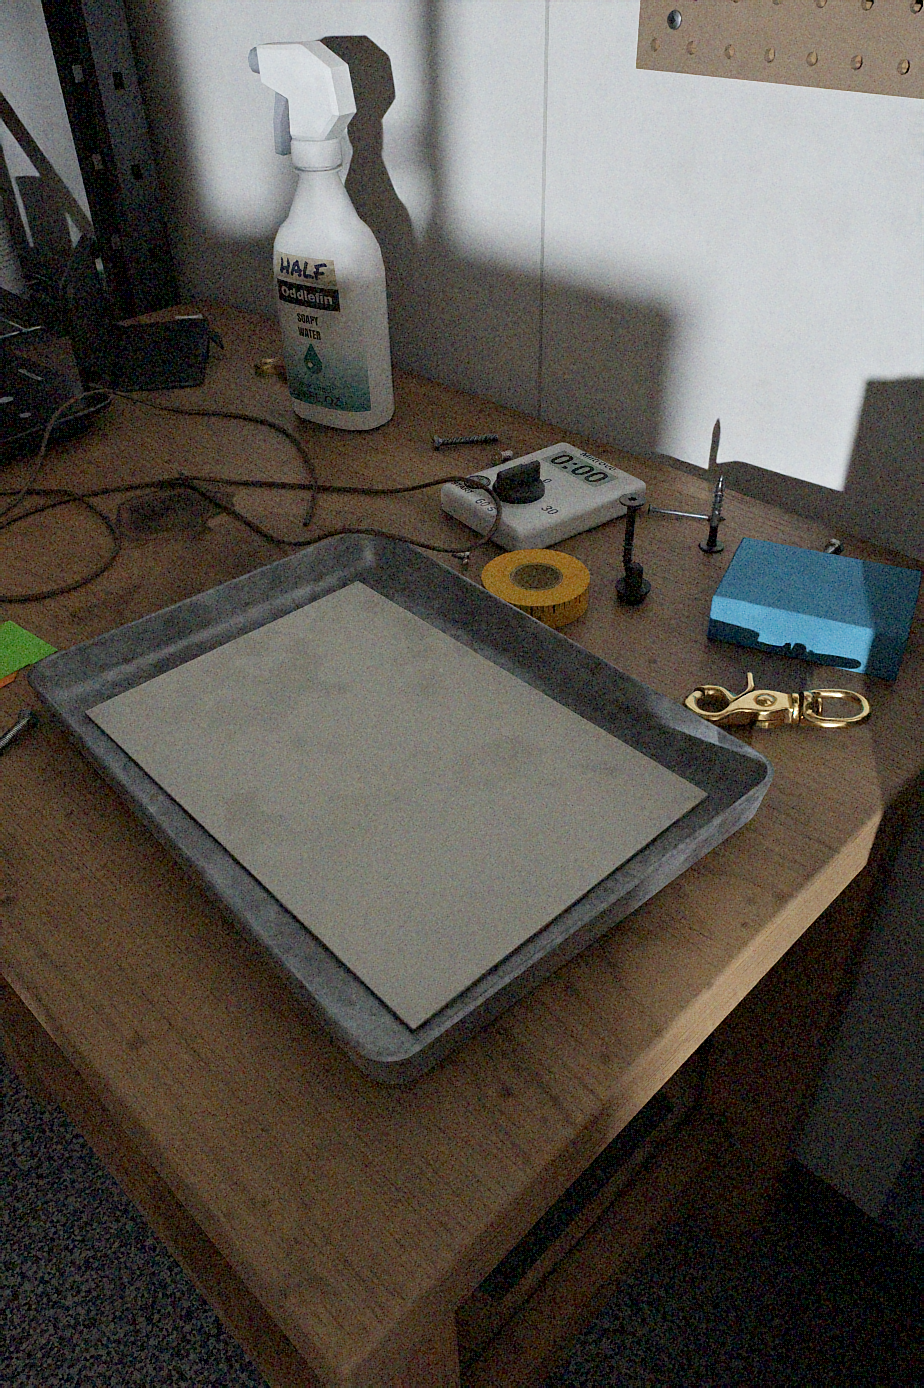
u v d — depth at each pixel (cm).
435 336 87.6
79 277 87.6
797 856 44.1
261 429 79.8
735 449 71.3
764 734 50.4
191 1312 104.5
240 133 93.6
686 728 47.8
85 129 101.5
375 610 58.6
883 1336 101.5
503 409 81.9
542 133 70.7
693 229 65.9
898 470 63.5
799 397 66.0
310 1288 30.9
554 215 73.1
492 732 50.0
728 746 46.2
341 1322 30.2
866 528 66.9
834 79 53.5
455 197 78.9
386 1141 34.5
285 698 52.4
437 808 46.0
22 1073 117.4
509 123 72.2
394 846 44.2
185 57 94.2
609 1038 37.4
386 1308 30.5
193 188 102.7
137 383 86.7
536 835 44.6
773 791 47.3
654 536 65.7
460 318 84.4
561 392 80.3
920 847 75.7
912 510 64.1
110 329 94.5
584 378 78.0
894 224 57.1
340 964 39.7
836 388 63.9
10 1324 104.0
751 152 60.9
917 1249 98.0
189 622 56.2
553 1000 38.7
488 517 64.4
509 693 52.4
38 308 100.8
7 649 57.0
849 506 67.0
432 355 88.9
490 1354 83.0
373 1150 34.3
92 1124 97.1
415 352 90.3
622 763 48.1
